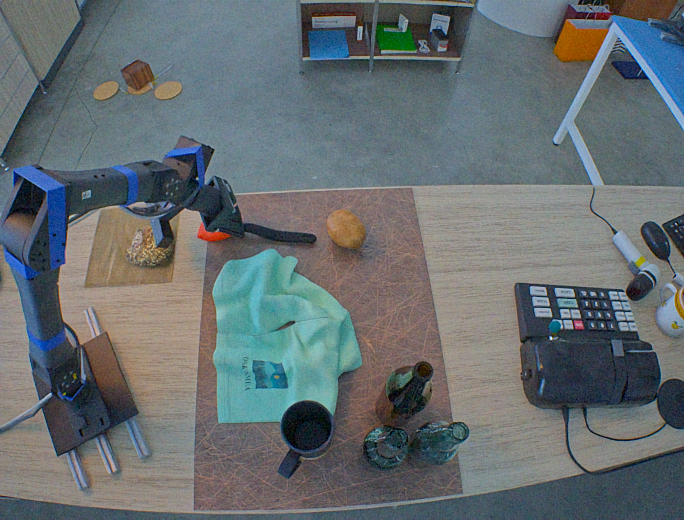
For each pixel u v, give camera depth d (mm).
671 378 791
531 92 2716
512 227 980
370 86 2665
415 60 2833
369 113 2531
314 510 677
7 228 483
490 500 1493
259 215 976
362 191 1016
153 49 2896
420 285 896
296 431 737
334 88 2645
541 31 3078
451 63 2834
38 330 560
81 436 686
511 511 1468
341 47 2666
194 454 715
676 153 2507
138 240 900
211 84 2663
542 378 724
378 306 870
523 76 2807
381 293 885
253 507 673
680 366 804
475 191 1030
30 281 505
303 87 2646
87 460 697
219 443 727
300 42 2505
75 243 934
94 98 2618
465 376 802
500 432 747
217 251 927
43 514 1390
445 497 689
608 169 2382
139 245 892
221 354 785
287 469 596
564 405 729
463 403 776
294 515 1465
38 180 475
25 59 2389
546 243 960
